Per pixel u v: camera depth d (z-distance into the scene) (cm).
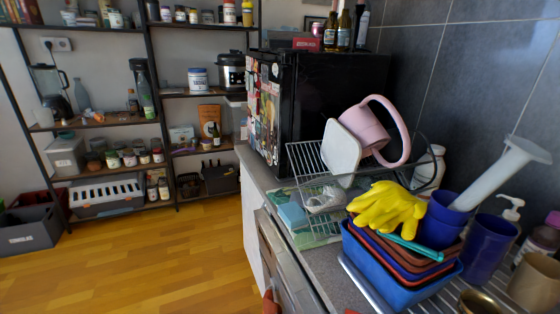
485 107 75.6
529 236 60.1
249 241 144.8
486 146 76.8
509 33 67.8
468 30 76.9
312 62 84.0
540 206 66.8
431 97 91.1
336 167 81.1
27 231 168.8
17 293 147.6
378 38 110.3
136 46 191.7
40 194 204.0
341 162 77.9
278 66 82.6
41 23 153.1
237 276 163.4
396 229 58.6
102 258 172.9
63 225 195.3
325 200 74.8
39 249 176.6
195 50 208.5
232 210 226.5
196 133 237.6
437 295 57.3
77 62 182.0
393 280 49.3
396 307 51.9
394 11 100.7
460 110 82.4
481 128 77.4
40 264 166.6
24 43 167.2
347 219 66.2
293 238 72.0
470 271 59.2
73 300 144.9
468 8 76.2
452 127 85.6
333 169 83.2
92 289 151.6
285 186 98.9
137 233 196.0
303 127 93.4
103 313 138.7
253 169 111.0
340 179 79.6
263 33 203.9
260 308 144.4
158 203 216.0
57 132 194.6
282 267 69.8
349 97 96.0
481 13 73.2
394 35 102.3
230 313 141.2
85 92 191.1
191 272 165.0
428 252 46.1
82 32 176.3
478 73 76.0
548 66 61.7
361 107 74.1
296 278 66.4
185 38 202.2
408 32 96.2
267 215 89.8
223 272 165.9
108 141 211.1
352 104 97.9
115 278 159.0
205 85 190.6
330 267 63.8
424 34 90.3
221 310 142.5
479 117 77.5
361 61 91.4
